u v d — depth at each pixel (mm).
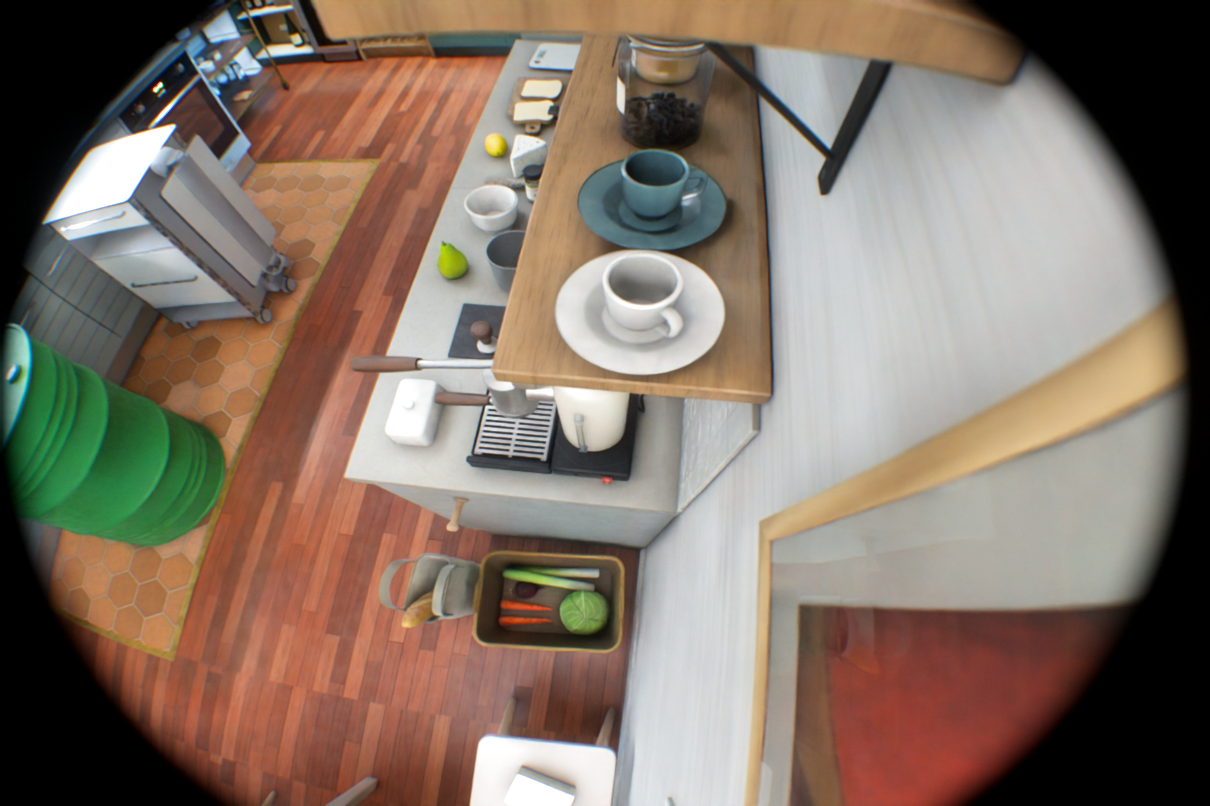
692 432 808
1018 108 140
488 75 2961
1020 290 143
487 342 1008
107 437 1336
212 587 1673
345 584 1683
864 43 139
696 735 508
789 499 341
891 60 142
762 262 464
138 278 1753
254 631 1610
